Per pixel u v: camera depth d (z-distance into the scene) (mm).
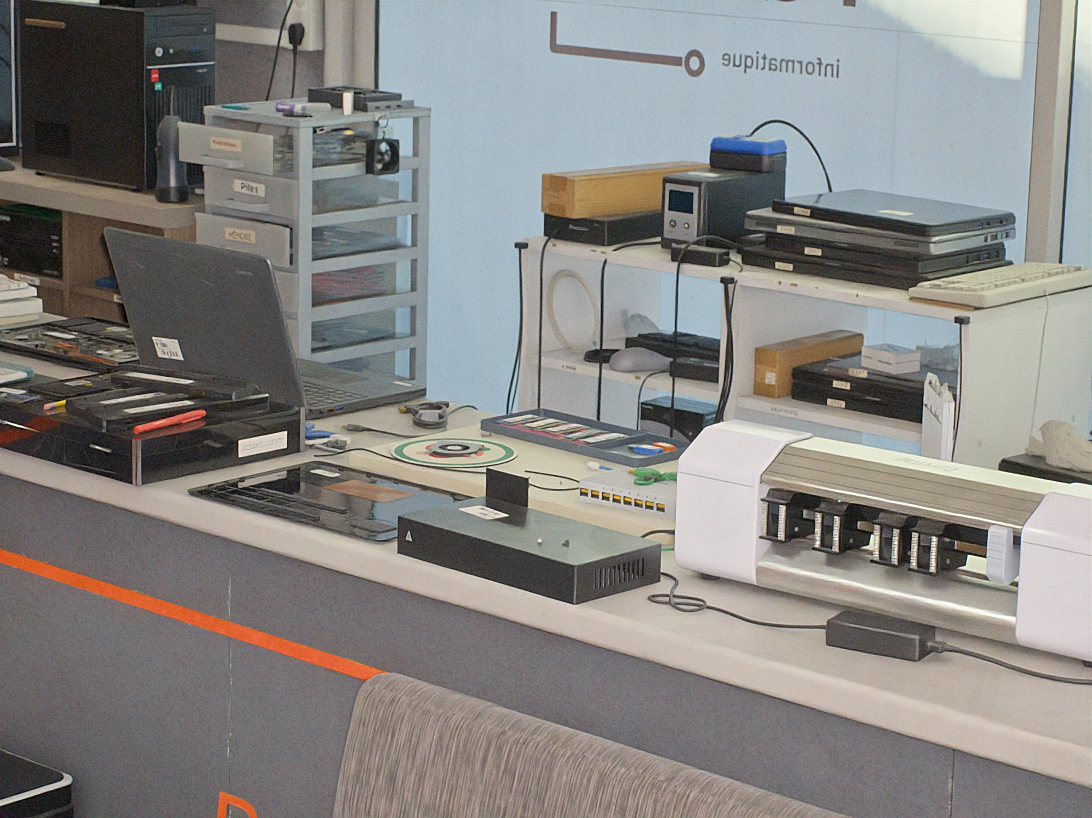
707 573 3228
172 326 4116
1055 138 4994
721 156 5228
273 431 3763
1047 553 2935
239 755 3666
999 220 4923
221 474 3683
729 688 3078
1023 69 5034
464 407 4094
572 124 5783
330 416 4036
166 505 3582
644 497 3455
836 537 3113
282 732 3600
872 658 2961
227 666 3656
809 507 3185
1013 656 2980
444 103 6023
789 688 2929
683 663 3024
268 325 3956
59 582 3876
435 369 6158
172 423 3669
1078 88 5021
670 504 3434
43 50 5958
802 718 3014
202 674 3693
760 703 3051
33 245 6024
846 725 2975
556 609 3141
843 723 2977
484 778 3055
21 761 3942
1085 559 2908
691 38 5539
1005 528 2951
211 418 3724
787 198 5046
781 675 2934
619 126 5698
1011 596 3006
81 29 5863
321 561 3397
